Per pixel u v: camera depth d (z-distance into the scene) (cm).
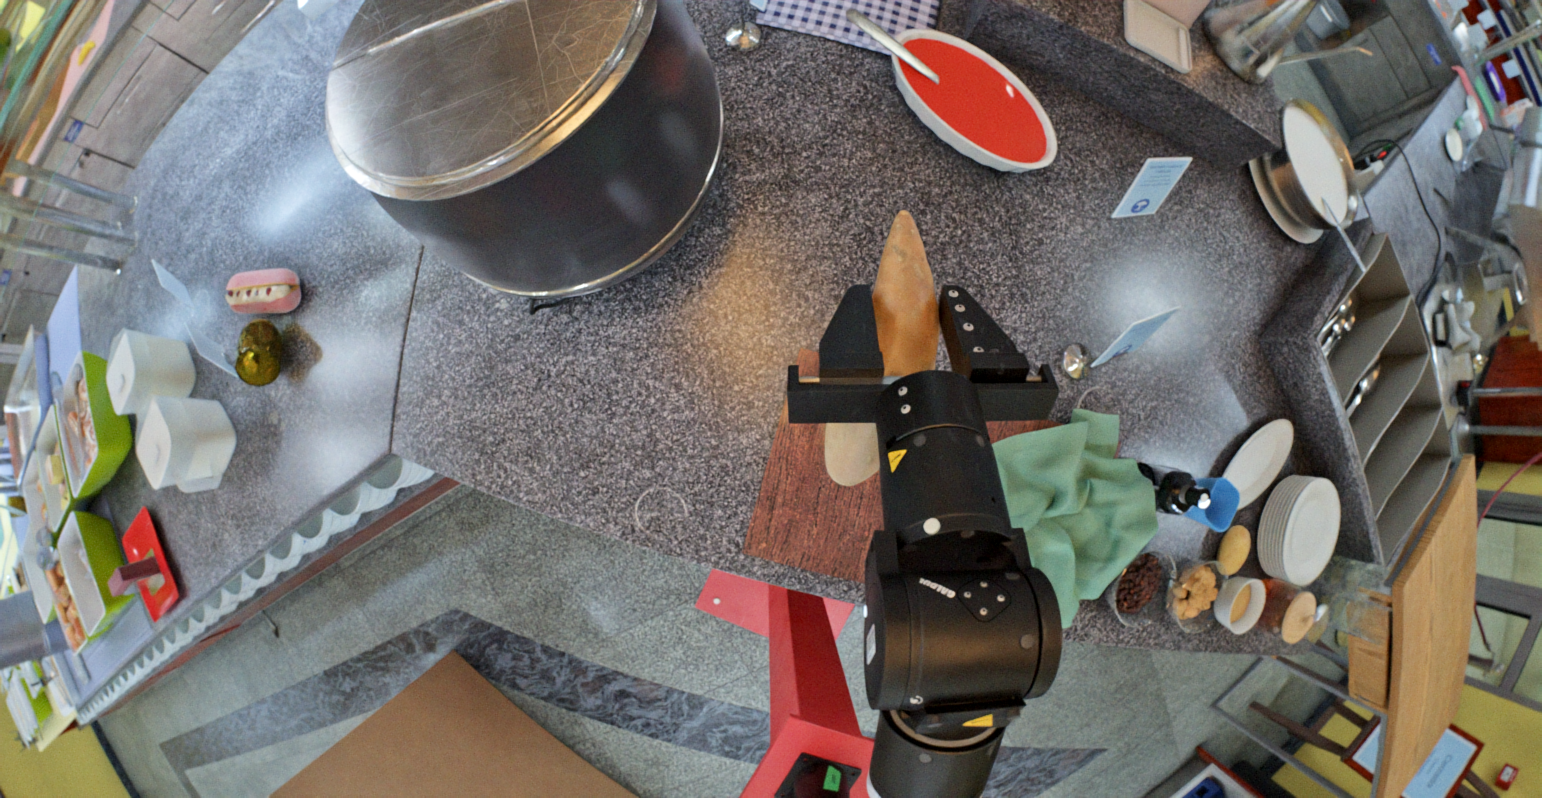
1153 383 64.9
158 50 96.7
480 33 30.1
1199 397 64.8
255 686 150.1
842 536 63.9
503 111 29.8
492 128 29.8
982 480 22.3
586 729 151.0
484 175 30.8
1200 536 64.1
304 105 66.6
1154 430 64.7
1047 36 57.7
